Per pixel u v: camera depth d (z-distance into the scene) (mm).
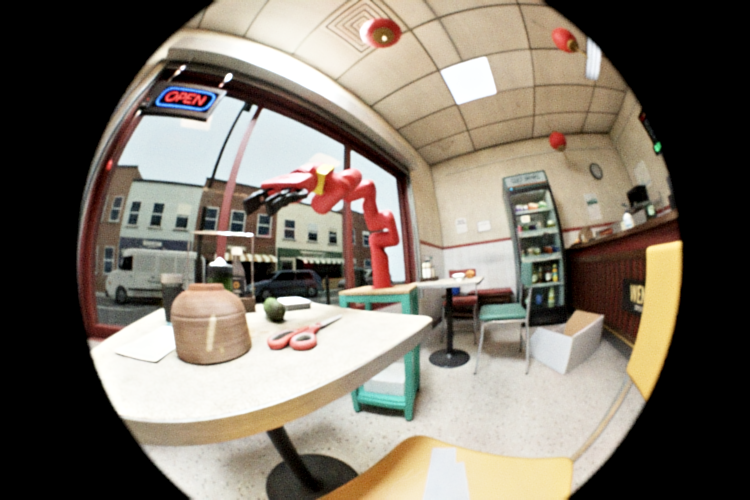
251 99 644
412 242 2040
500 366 991
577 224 1421
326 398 120
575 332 805
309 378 128
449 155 2740
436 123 1966
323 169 419
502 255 2303
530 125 1488
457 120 1844
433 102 1575
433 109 1699
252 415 67
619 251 389
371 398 762
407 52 876
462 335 1855
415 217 2022
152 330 99
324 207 495
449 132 2129
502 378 835
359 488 103
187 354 87
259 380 108
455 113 1714
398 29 432
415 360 981
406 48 825
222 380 88
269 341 184
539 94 860
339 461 380
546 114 1116
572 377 445
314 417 686
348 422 674
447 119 1856
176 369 64
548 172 1684
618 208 743
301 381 121
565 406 294
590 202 1193
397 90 1418
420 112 1777
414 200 2069
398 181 2118
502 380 813
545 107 1008
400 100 1582
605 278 592
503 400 620
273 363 147
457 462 136
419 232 2209
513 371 860
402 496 83
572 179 1386
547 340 785
